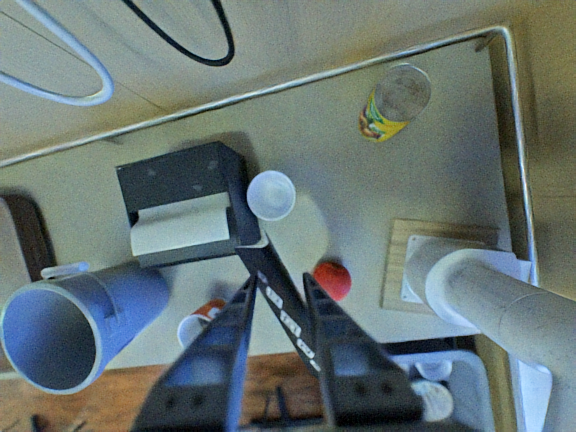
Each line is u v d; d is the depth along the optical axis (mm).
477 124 363
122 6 202
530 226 317
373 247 406
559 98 310
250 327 125
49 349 360
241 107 409
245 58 302
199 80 330
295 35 278
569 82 296
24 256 442
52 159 472
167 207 336
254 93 347
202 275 455
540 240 374
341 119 389
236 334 114
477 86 358
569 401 157
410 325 412
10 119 334
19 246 440
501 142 413
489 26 297
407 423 75
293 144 405
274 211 406
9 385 1985
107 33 226
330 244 415
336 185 402
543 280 382
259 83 368
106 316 319
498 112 407
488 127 362
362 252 409
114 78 291
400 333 416
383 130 325
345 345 99
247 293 140
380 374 83
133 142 444
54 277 503
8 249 465
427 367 626
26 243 449
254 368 1654
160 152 439
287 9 239
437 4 273
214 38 258
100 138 392
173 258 327
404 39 328
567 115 305
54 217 486
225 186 306
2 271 473
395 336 418
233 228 310
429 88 278
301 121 398
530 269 297
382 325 419
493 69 401
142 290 399
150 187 320
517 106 304
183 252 324
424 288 320
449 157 374
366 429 65
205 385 81
